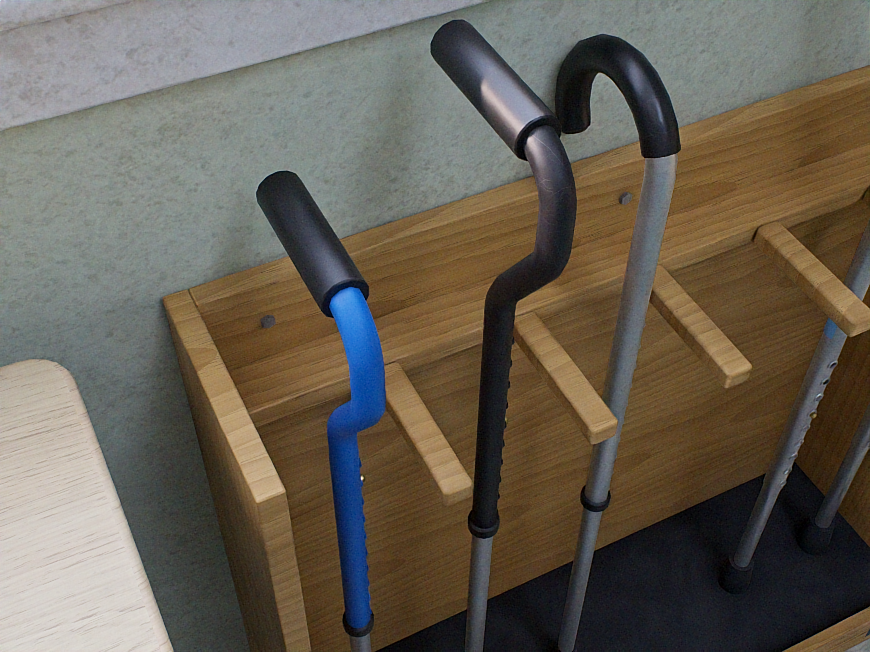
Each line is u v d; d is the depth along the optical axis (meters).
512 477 1.190
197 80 0.698
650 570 1.402
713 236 0.971
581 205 0.926
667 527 1.445
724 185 1.001
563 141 0.895
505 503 1.223
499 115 0.639
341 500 0.838
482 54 0.664
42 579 0.606
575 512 1.319
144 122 0.702
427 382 0.998
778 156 1.009
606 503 1.051
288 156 0.774
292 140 0.766
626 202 0.945
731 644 1.336
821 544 1.403
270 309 0.838
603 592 1.381
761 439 1.422
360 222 0.851
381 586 1.222
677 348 1.164
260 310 0.834
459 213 0.870
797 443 1.159
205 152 0.739
